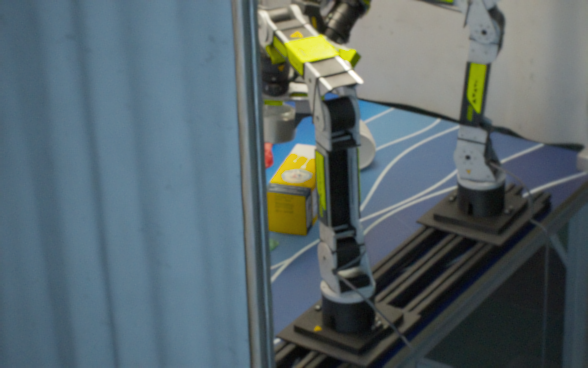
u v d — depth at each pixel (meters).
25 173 2.633
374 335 2.863
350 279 2.860
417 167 3.543
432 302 3.002
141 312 2.602
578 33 3.499
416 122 3.744
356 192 2.829
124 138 2.463
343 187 2.852
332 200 2.853
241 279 2.429
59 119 2.511
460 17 3.630
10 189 2.658
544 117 3.599
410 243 3.199
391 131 3.707
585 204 3.513
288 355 2.869
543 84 3.566
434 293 3.020
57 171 2.555
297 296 3.089
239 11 2.261
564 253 4.616
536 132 3.624
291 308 3.052
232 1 2.273
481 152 3.184
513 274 4.838
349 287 2.853
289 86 3.020
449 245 3.176
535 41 3.536
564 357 3.747
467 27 3.629
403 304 3.049
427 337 3.014
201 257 2.483
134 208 2.515
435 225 3.236
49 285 2.717
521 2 3.535
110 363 2.699
